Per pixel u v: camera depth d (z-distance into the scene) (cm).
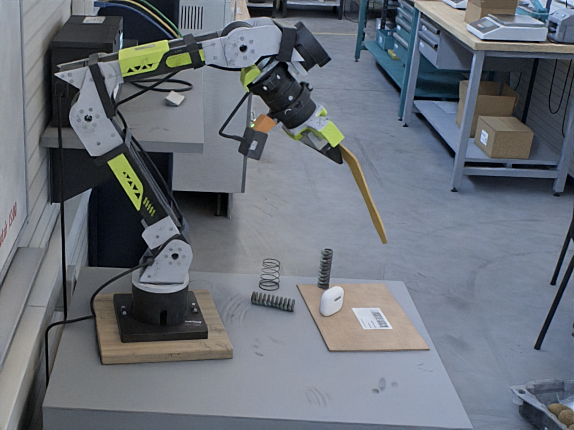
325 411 127.4
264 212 476.8
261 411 127.0
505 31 473.0
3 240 125.8
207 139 449.4
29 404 164.8
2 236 124.9
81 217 201.8
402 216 476.7
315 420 125.4
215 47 125.2
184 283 141.3
